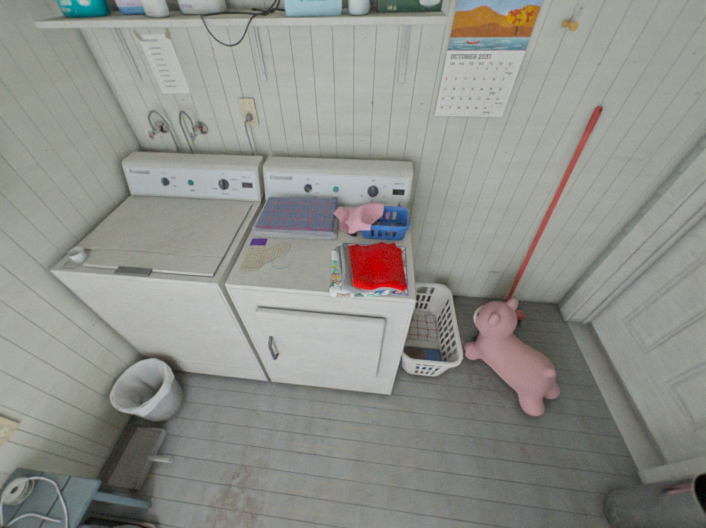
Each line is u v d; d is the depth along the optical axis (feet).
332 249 3.814
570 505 4.265
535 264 5.930
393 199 4.343
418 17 2.798
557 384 5.181
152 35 3.852
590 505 4.260
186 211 4.426
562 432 4.913
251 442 4.916
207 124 4.636
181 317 4.145
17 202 3.350
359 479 4.534
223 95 4.291
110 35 3.911
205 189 4.626
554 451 4.729
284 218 3.972
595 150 4.229
